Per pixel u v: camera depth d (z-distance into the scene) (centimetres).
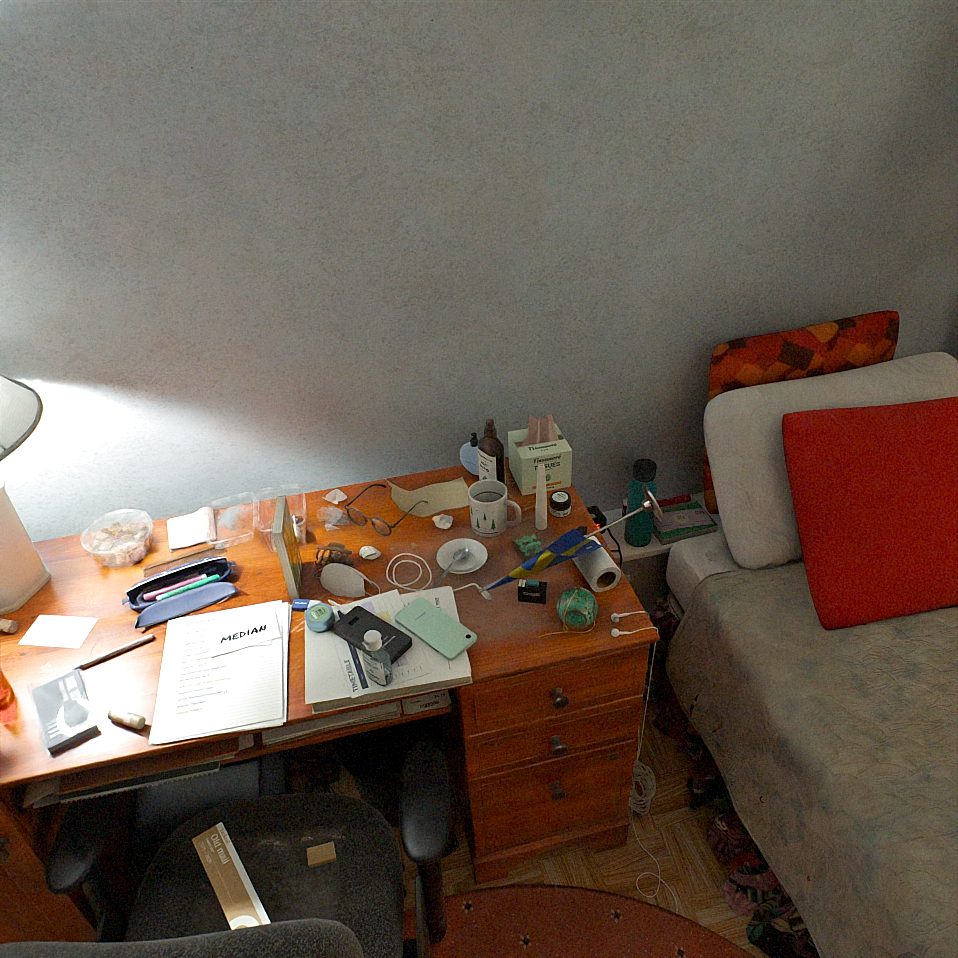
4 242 143.0
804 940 157.3
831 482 171.7
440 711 143.3
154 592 153.5
